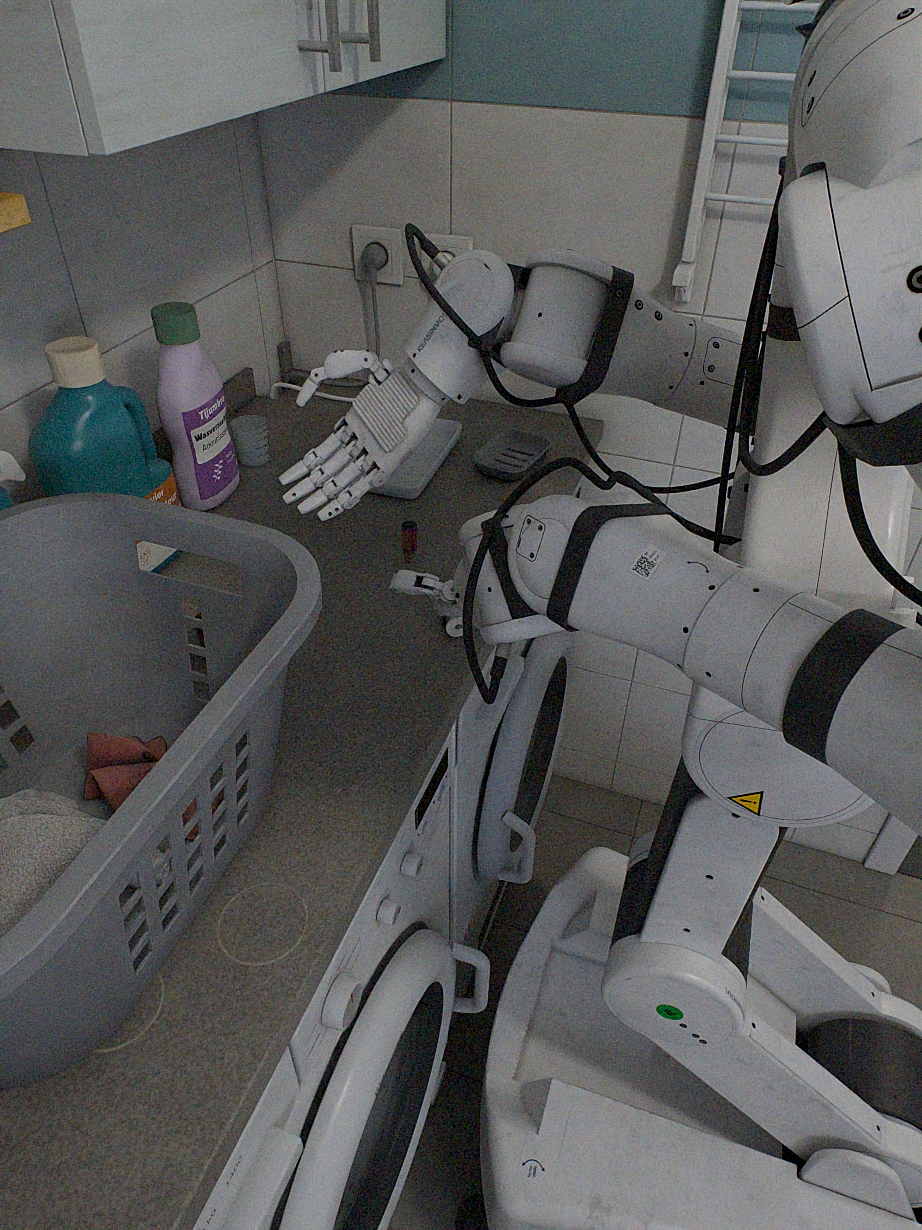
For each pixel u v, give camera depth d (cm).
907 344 28.1
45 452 88.5
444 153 122.4
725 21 99.0
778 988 111.1
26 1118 56.7
